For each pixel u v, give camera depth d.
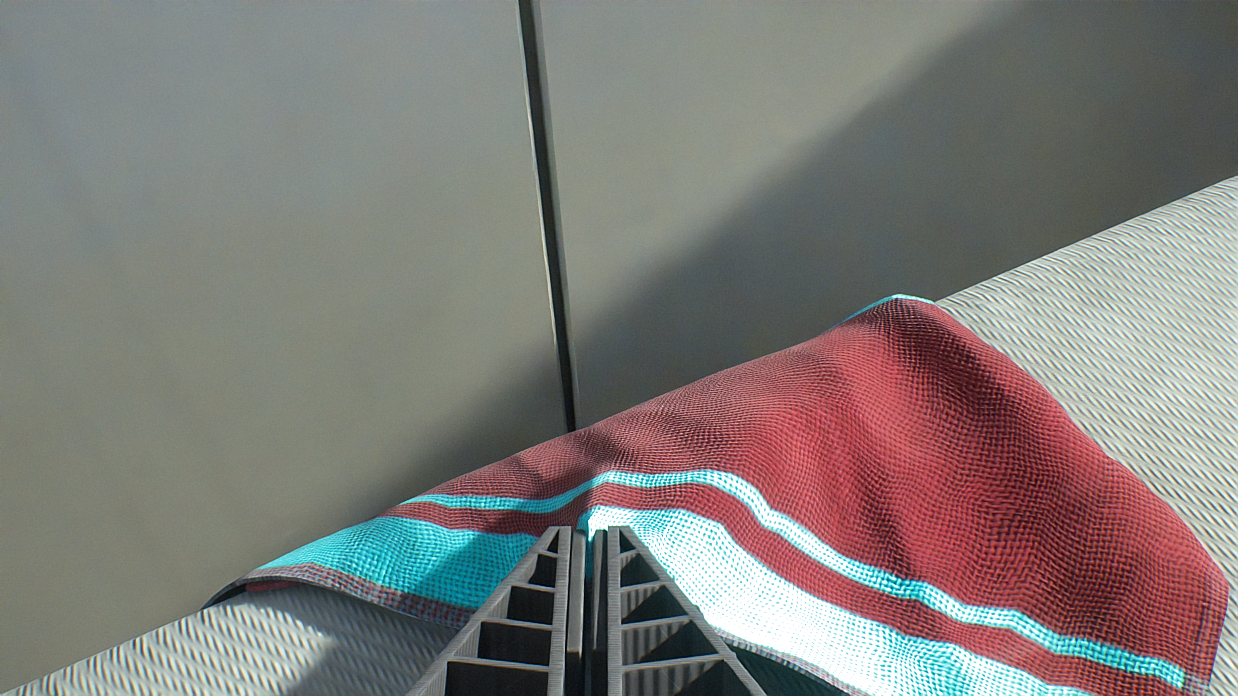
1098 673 0.206
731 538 0.205
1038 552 0.215
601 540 0.193
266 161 0.296
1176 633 0.208
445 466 0.407
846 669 0.203
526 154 0.325
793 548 0.212
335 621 0.218
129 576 0.387
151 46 0.264
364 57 0.286
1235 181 0.267
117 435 0.342
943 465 0.221
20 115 0.265
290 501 0.390
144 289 0.310
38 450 0.335
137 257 0.302
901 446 0.223
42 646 0.395
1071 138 0.407
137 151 0.281
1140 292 0.249
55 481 0.346
